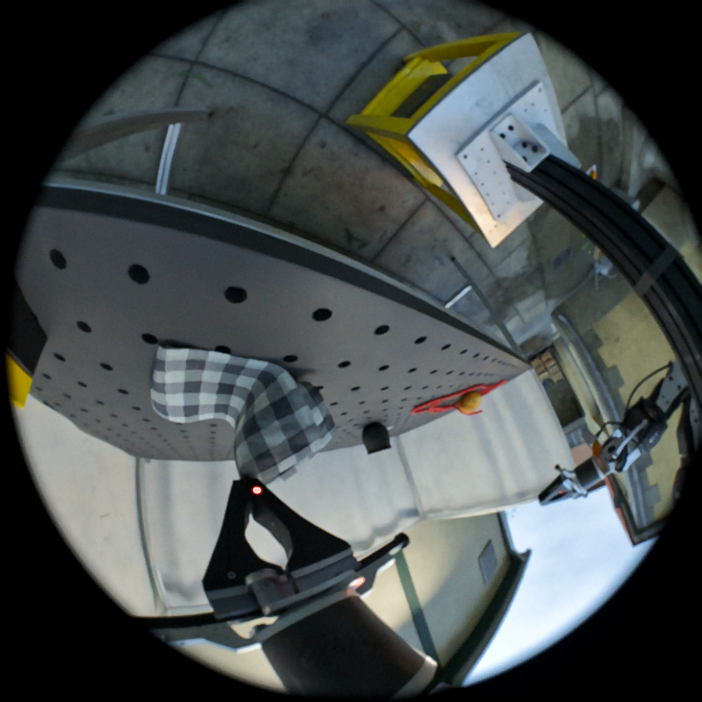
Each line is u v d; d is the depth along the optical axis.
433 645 0.408
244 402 0.170
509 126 0.184
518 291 1.611
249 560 0.063
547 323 2.775
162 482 0.454
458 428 0.999
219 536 0.069
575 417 5.312
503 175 0.273
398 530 0.883
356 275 0.121
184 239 0.061
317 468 0.881
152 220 0.050
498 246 1.083
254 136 0.418
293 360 0.164
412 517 0.977
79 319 0.055
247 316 0.108
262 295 0.100
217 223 0.074
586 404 3.383
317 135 0.475
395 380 0.268
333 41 0.221
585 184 0.141
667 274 0.069
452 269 1.179
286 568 0.067
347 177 0.626
